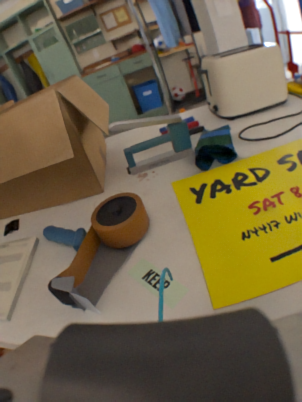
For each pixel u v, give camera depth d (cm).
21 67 313.7
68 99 45.7
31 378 5.2
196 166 47.3
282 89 45.7
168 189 45.7
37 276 41.3
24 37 288.5
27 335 30.2
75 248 37.3
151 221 40.5
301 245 20.3
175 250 32.5
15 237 56.6
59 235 43.9
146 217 37.6
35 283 39.8
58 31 250.6
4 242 54.2
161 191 46.3
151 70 286.0
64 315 31.3
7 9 268.7
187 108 263.0
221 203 34.7
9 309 34.8
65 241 42.3
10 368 5.8
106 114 61.0
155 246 35.2
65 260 42.0
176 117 47.5
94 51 287.5
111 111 288.0
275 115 46.6
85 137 54.8
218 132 49.1
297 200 25.5
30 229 56.8
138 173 56.4
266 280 20.2
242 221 29.3
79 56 295.3
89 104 55.1
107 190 56.4
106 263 36.4
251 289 20.6
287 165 31.9
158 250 34.2
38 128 45.8
